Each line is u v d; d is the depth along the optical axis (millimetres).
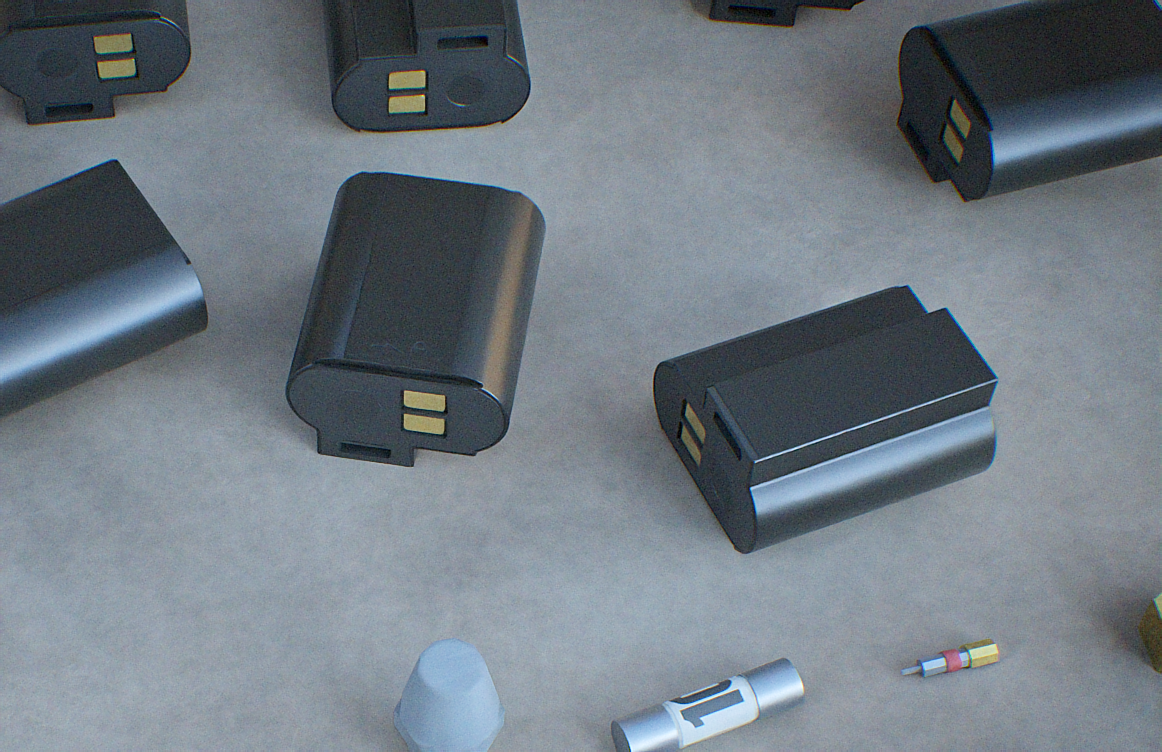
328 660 457
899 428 457
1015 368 501
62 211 484
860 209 529
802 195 531
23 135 543
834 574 469
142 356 485
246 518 477
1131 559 471
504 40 520
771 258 520
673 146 541
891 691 453
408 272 474
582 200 530
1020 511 478
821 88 552
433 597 465
